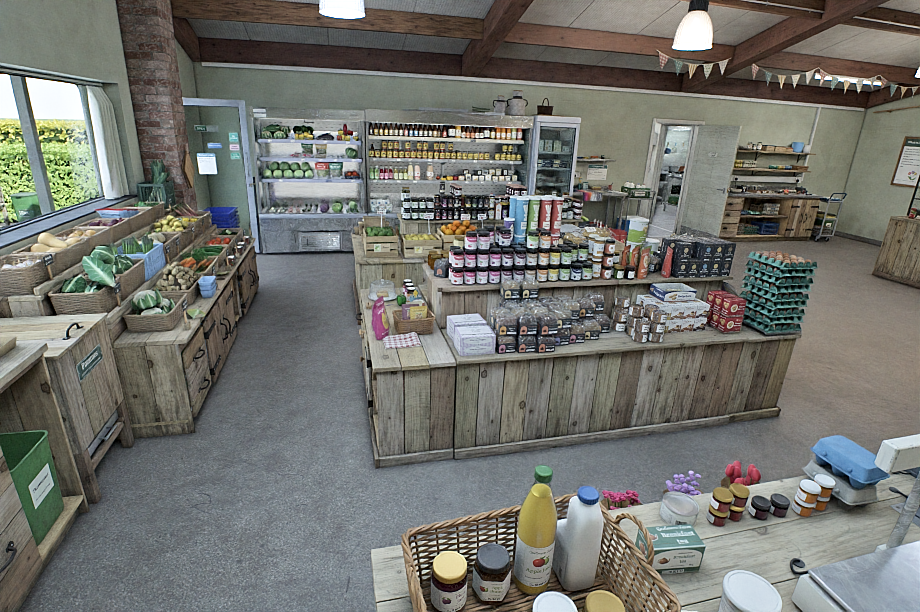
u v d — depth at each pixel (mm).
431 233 4957
